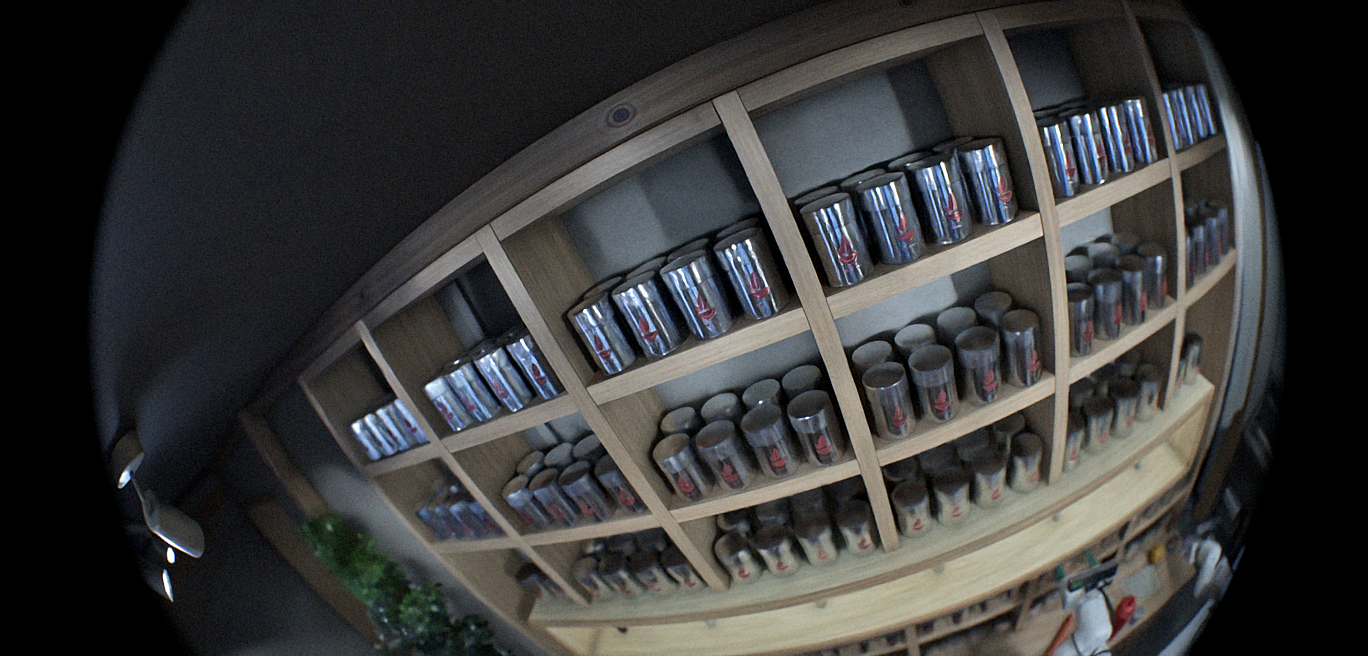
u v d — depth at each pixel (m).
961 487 0.618
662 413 0.827
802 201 0.564
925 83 0.552
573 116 0.446
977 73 0.414
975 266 0.659
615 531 0.735
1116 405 0.536
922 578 0.794
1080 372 0.495
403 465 0.764
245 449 1.066
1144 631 0.568
